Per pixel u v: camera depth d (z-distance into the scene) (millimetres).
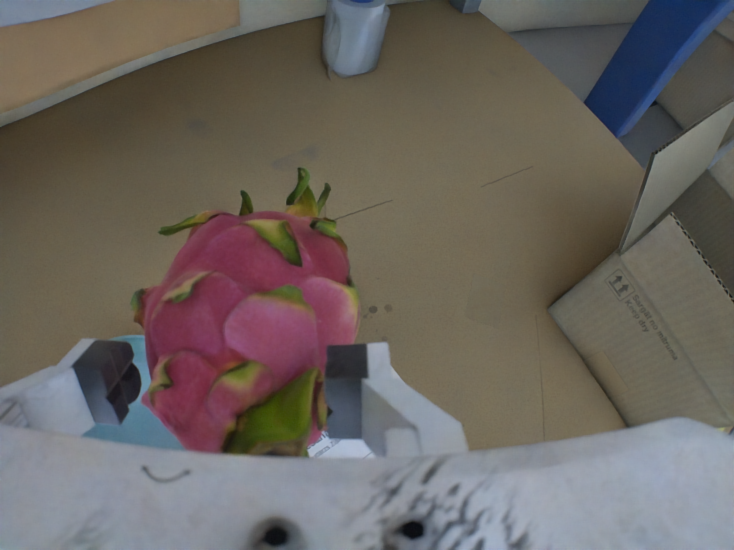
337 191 440
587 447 55
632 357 330
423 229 434
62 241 370
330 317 124
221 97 482
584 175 512
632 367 334
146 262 375
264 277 116
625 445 54
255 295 105
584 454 53
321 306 122
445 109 524
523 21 851
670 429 55
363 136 481
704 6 469
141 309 133
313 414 108
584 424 363
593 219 480
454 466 54
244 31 550
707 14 470
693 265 220
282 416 93
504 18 813
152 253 380
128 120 450
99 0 205
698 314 237
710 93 713
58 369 86
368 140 479
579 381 383
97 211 391
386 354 97
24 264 352
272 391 102
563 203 482
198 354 96
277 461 56
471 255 429
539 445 58
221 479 51
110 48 260
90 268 363
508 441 349
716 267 427
